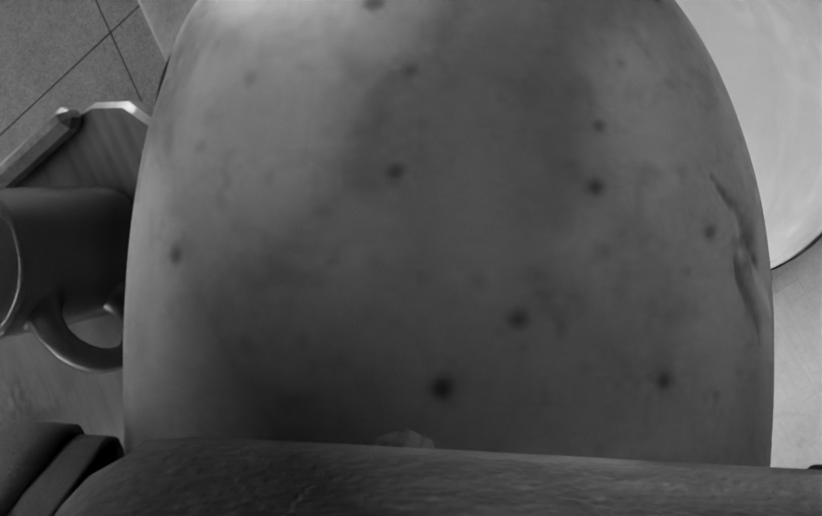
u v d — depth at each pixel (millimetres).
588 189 106
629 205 108
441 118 103
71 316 566
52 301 543
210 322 103
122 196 596
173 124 109
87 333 614
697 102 118
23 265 532
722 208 116
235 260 102
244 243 102
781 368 482
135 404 109
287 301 101
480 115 104
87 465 106
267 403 100
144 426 107
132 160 603
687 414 110
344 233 101
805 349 479
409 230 101
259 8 109
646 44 115
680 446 109
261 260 102
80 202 571
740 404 115
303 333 100
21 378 632
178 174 107
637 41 114
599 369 104
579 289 104
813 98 409
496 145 104
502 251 102
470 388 101
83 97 1707
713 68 125
